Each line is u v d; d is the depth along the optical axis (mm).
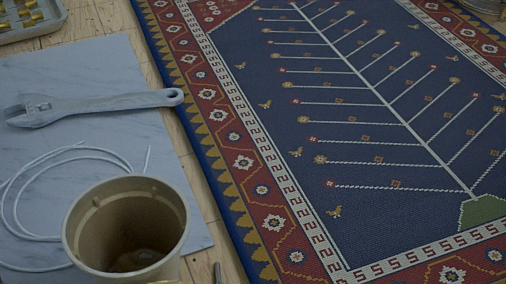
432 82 640
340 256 454
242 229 480
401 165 535
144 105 616
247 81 654
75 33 777
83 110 612
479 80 640
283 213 492
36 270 458
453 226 474
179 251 390
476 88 628
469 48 694
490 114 591
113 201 427
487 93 620
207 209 512
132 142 585
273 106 614
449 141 560
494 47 694
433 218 482
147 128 602
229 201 506
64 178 546
